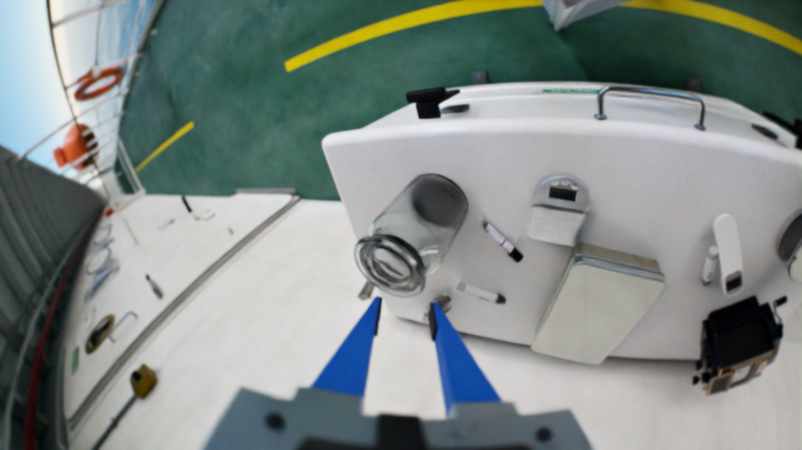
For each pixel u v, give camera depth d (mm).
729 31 295
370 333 145
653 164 241
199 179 2352
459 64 811
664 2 385
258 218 1437
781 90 243
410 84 926
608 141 258
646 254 303
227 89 1363
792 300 151
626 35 516
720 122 240
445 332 155
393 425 69
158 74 1686
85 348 636
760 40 223
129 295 1020
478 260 454
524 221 372
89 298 1192
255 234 1351
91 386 457
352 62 960
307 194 1578
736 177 179
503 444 67
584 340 383
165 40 1361
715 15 299
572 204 309
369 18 821
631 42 520
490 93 584
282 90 1190
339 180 488
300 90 1145
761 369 147
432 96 350
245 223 1425
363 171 450
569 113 339
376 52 897
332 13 853
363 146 419
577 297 341
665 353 372
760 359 144
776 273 171
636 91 221
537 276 417
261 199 1708
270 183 1704
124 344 685
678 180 232
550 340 419
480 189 375
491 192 370
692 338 322
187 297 985
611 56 578
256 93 1277
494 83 801
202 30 1151
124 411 440
